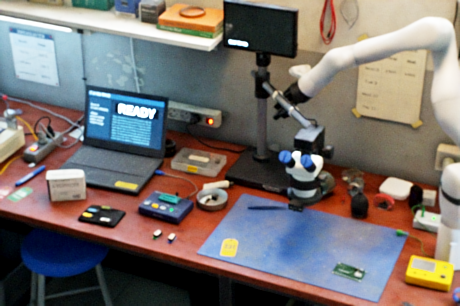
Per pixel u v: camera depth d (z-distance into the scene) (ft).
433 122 9.336
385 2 8.920
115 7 9.776
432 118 9.319
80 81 11.146
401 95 9.322
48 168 10.130
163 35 9.320
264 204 9.397
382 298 8.066
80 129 10.873
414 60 9.071
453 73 8.084
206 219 9.188
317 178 8.340
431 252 8.652
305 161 7.972
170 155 10.269
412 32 8.123
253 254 8.640
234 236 8.904
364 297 8.065
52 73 11.259
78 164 10.076
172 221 9.101
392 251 8.656
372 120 9.631
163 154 10.128
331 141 9.985
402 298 8.064
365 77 9.398
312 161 8.012
